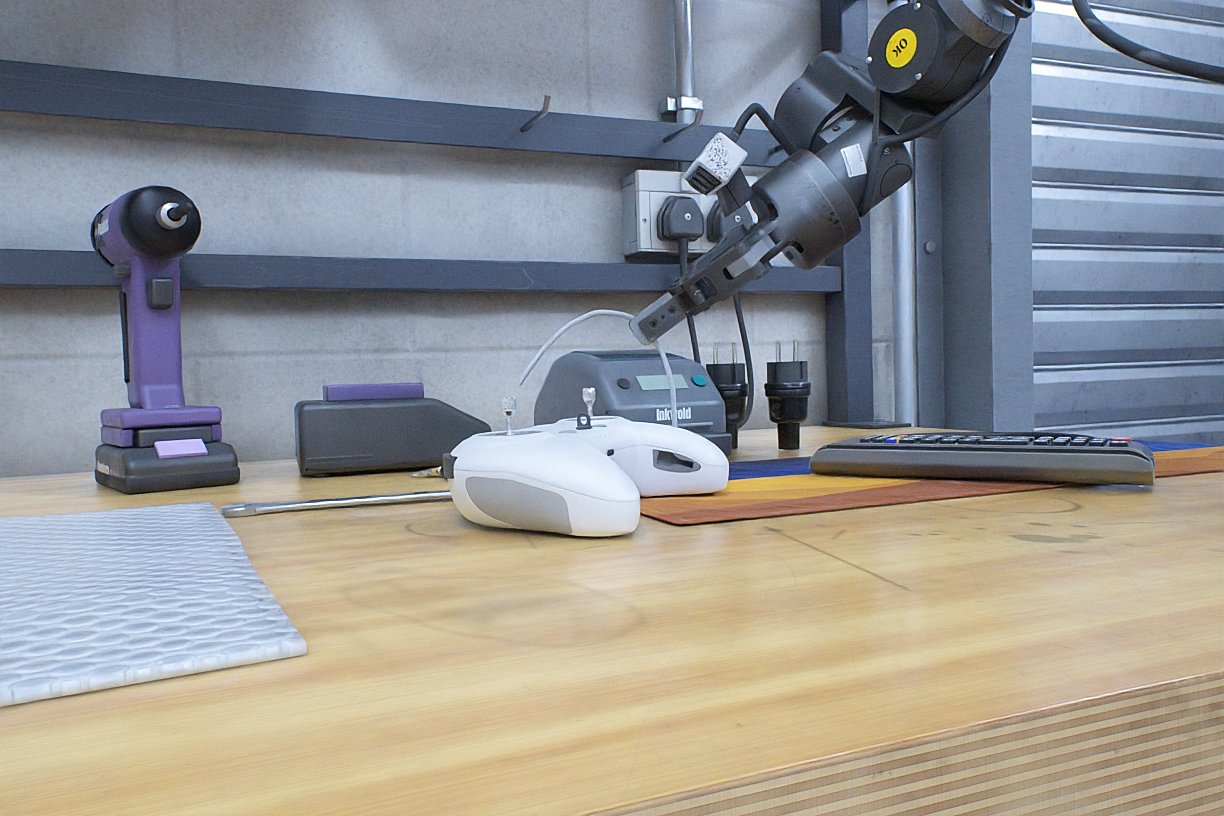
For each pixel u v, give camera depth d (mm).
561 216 1005
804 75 694
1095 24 522
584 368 776
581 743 192
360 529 470
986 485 552
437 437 745
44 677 237
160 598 320
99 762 193
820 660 241
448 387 961
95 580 371
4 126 806
